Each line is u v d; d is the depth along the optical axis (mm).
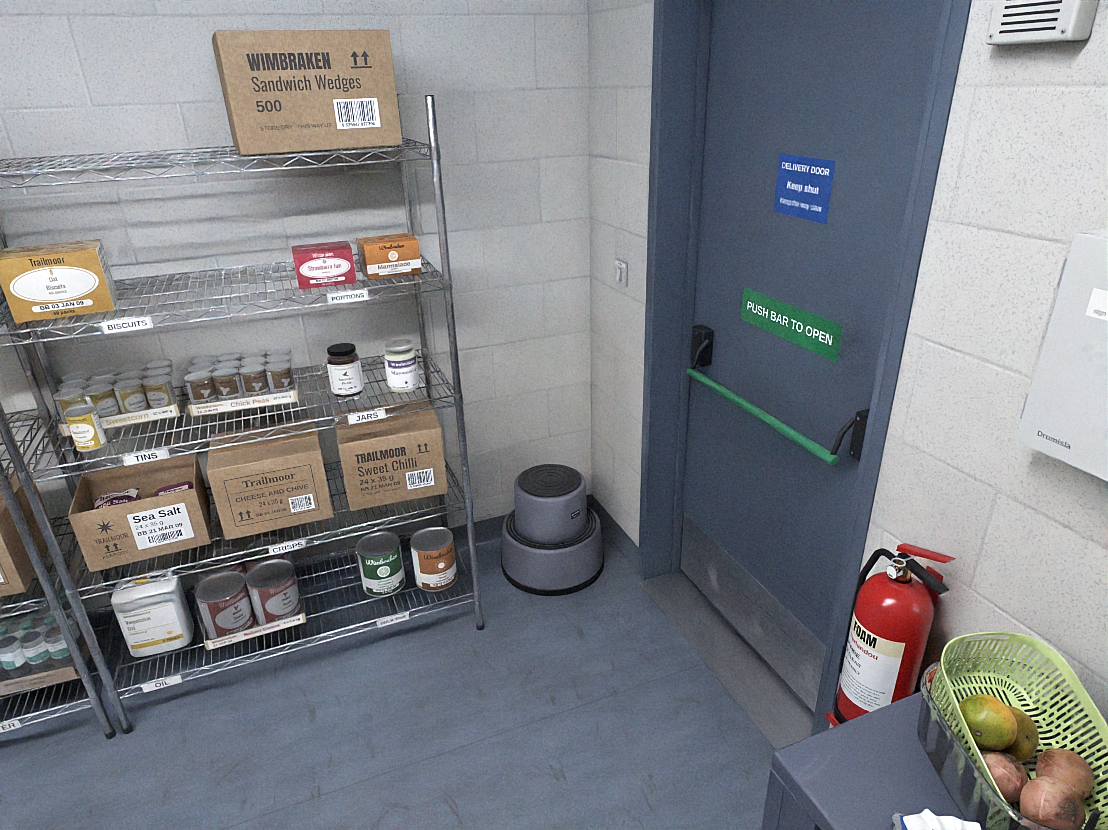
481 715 2288
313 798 2039
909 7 1457
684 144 2187
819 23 1684
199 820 1988
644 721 2247
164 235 2217
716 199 2195
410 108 2336
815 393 1941
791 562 2188
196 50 2063
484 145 2471
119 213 2150
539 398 2957
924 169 1319
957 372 1343
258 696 2387
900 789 1132
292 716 2307
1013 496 1283
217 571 2441
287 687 2419
